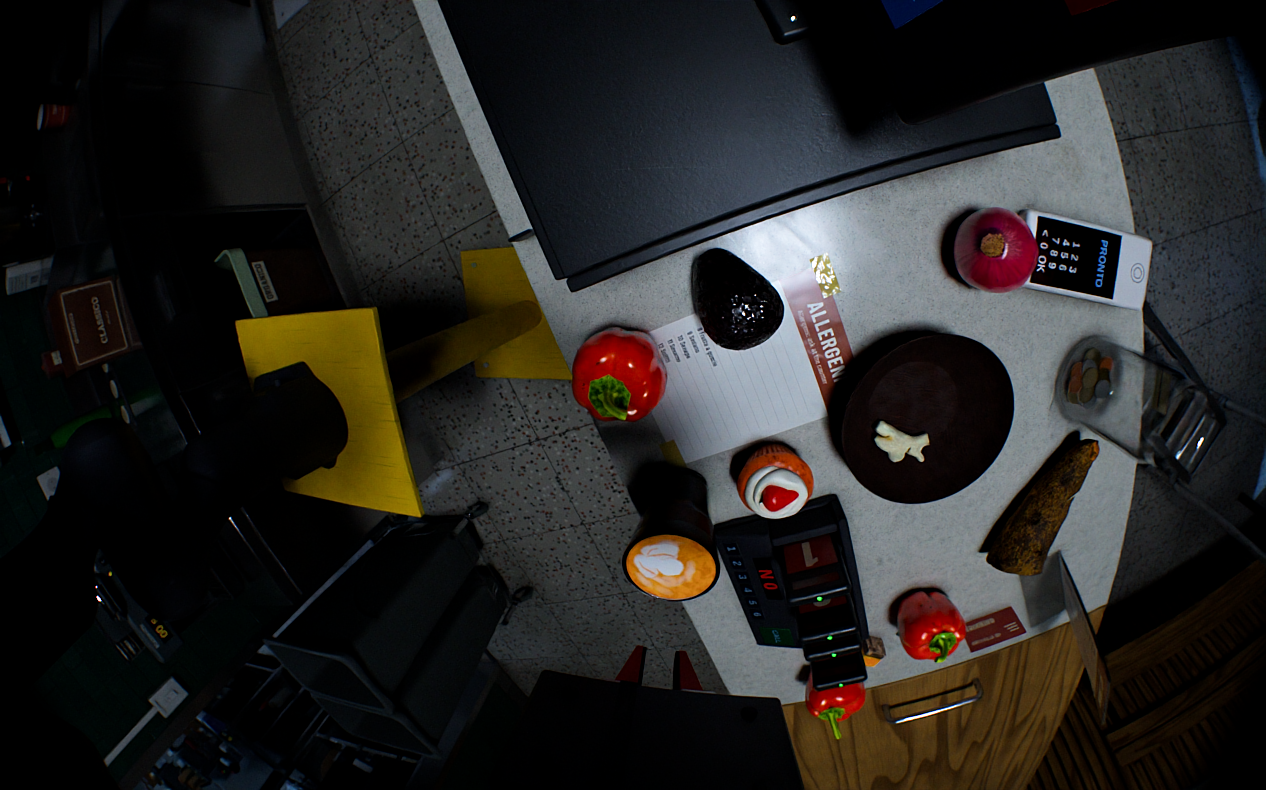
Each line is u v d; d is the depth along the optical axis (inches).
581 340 17.76
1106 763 35.80
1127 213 11.70
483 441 65.53
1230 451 42.97
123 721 21.96
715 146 11.00
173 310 29.25
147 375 27.58
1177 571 53.26
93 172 21.02
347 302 54.56
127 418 30.53
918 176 13.44
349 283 58.11
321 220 54.77
